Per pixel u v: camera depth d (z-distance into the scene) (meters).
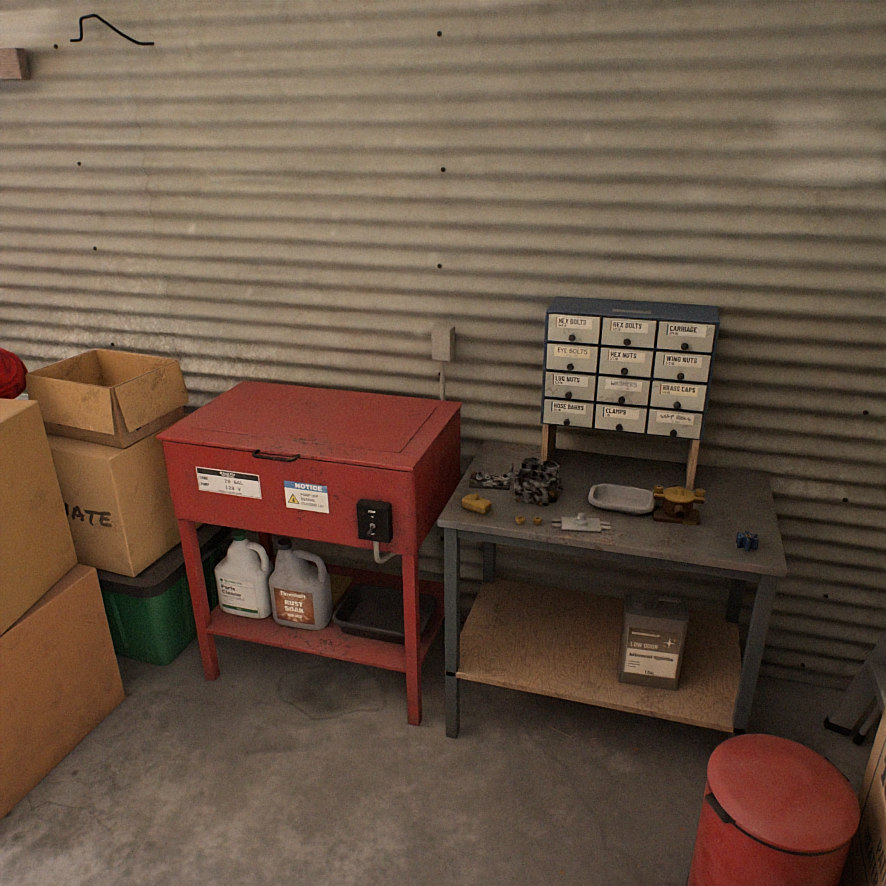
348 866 1.907
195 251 2.496
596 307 2.044
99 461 2.255
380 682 2.508
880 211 1.897
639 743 2.261
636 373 2.006
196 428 2.189
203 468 2.149
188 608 2.633
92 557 2.444
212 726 2.338
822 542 2.286
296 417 2.253
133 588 2.384
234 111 2.279
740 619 2.457
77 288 2.687
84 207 2.545
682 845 1.952
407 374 2.456
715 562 1.788
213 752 2.245
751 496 2.063
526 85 2.013
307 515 2.110
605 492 2.072
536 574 2.628
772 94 1.867
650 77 1.933
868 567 2.269
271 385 2.516
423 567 2.742
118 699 2.418
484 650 2.262
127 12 2.249
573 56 1.952
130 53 2.301
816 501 2.244
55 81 2.411
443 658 2.612
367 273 2.370
